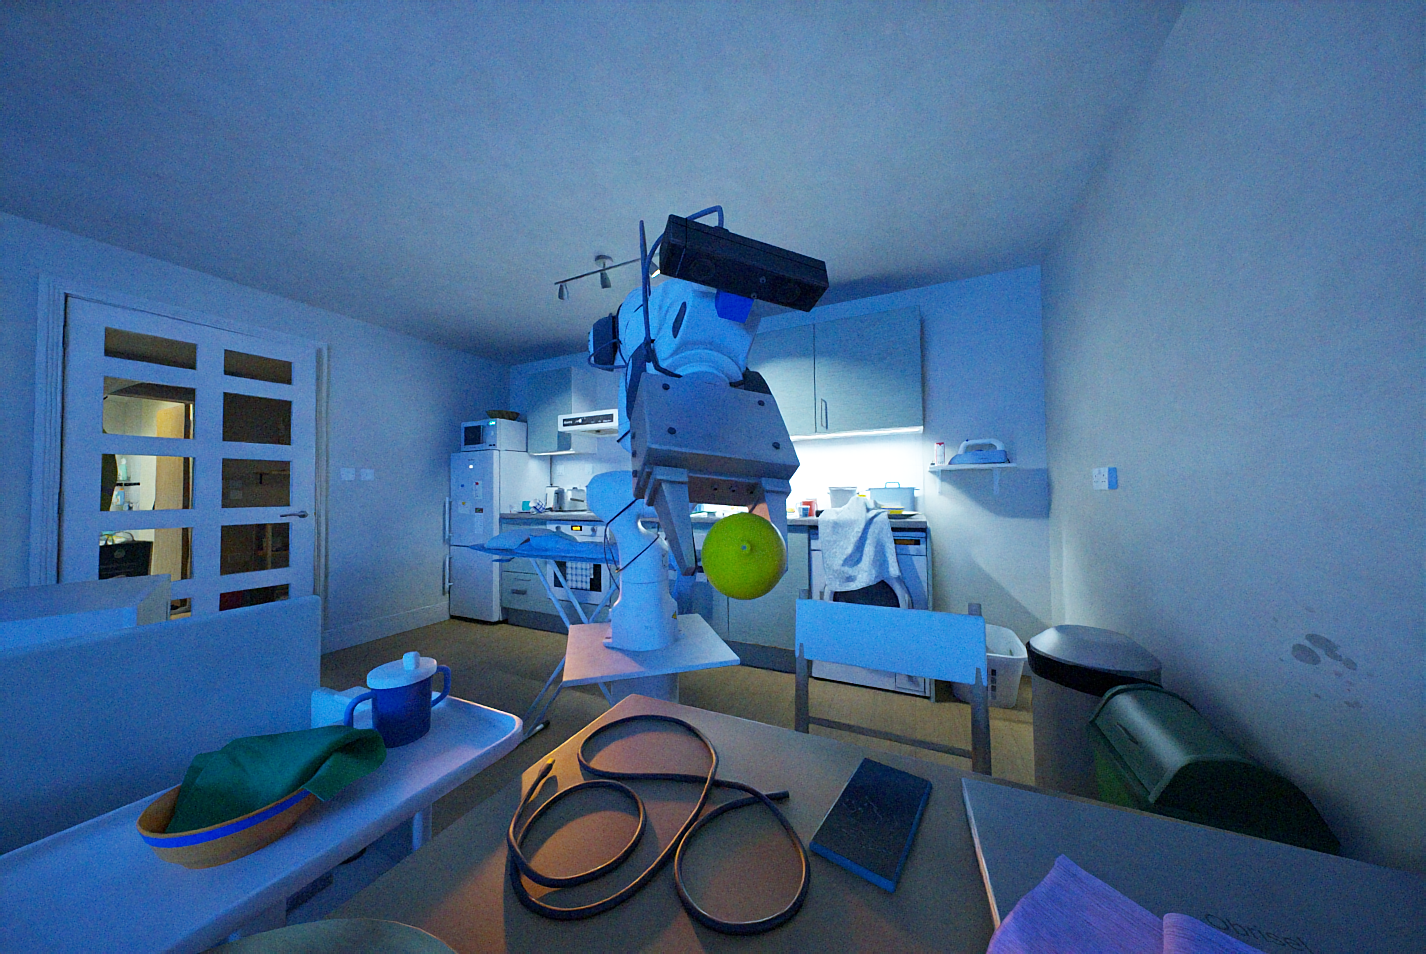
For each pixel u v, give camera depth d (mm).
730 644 2686
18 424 1937
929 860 379
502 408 4226
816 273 319
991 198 1901
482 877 368
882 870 358
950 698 2185
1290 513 864
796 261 316
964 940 312
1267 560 923
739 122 1493
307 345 2856
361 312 3008
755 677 2458
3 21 1151
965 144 1601
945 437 2654
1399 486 668
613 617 949
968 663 828
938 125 1515
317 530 2884
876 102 1423
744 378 410
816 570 2423
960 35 1215
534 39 1213
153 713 568
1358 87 715
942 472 2658
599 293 2763
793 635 2453
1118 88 1383
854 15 1161
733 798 459
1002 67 1309
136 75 1302
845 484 2898
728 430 329
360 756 474
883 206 1946
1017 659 2014
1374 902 312
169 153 1599
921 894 348
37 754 493
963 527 2604
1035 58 1283
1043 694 1327
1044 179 1787
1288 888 324
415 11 1139
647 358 404
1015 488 2496
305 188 1789
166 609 1673
